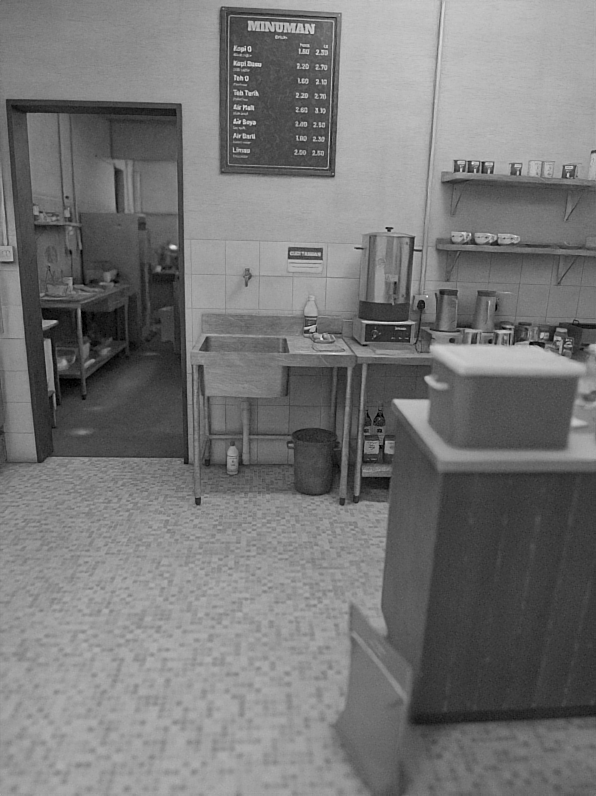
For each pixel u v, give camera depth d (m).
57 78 3.028
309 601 2.319
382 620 2.213
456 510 1.492
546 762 1.598
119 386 5.466
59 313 6.216
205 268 3.349
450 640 1.605
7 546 2.635
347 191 3.286
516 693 1.675
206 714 1.742
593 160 3.180
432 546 1.523
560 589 1.582
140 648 2.016
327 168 3.237
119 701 1.777
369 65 3.109
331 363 2.934
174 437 4.146
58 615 2.172
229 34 3.017
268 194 3.263
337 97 3.130
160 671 1.911
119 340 7.214
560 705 1.700
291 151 3.200
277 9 2.991
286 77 3.093
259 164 3.209
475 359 1.482
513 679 1.659
